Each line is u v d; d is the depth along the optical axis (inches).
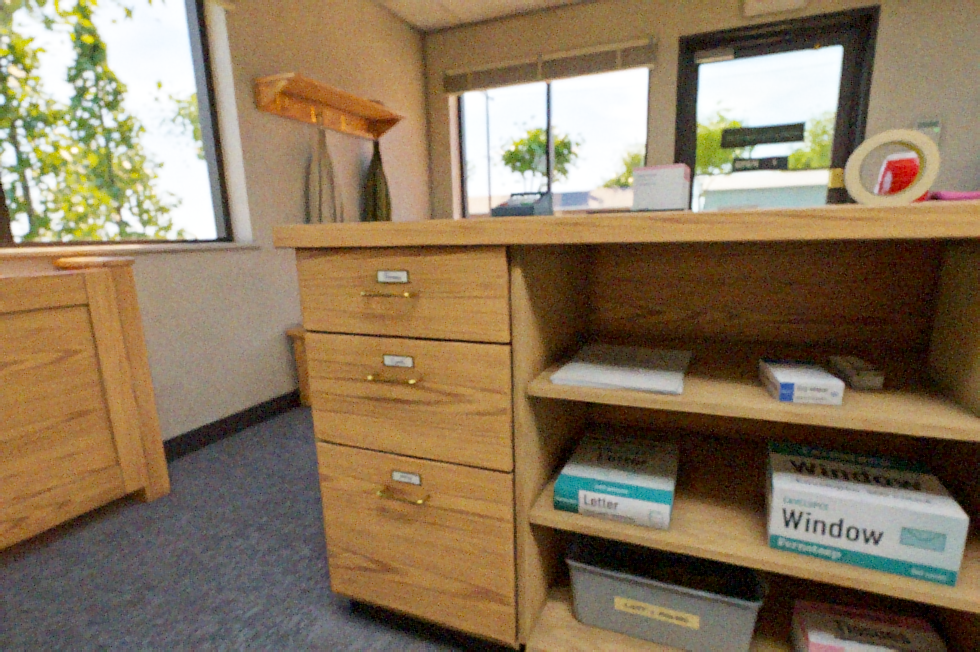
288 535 63.51
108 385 64.77
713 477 43.33
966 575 30.58
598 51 131.49
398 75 140.24
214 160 95.77
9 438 56.43
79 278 61.15
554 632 41.08
